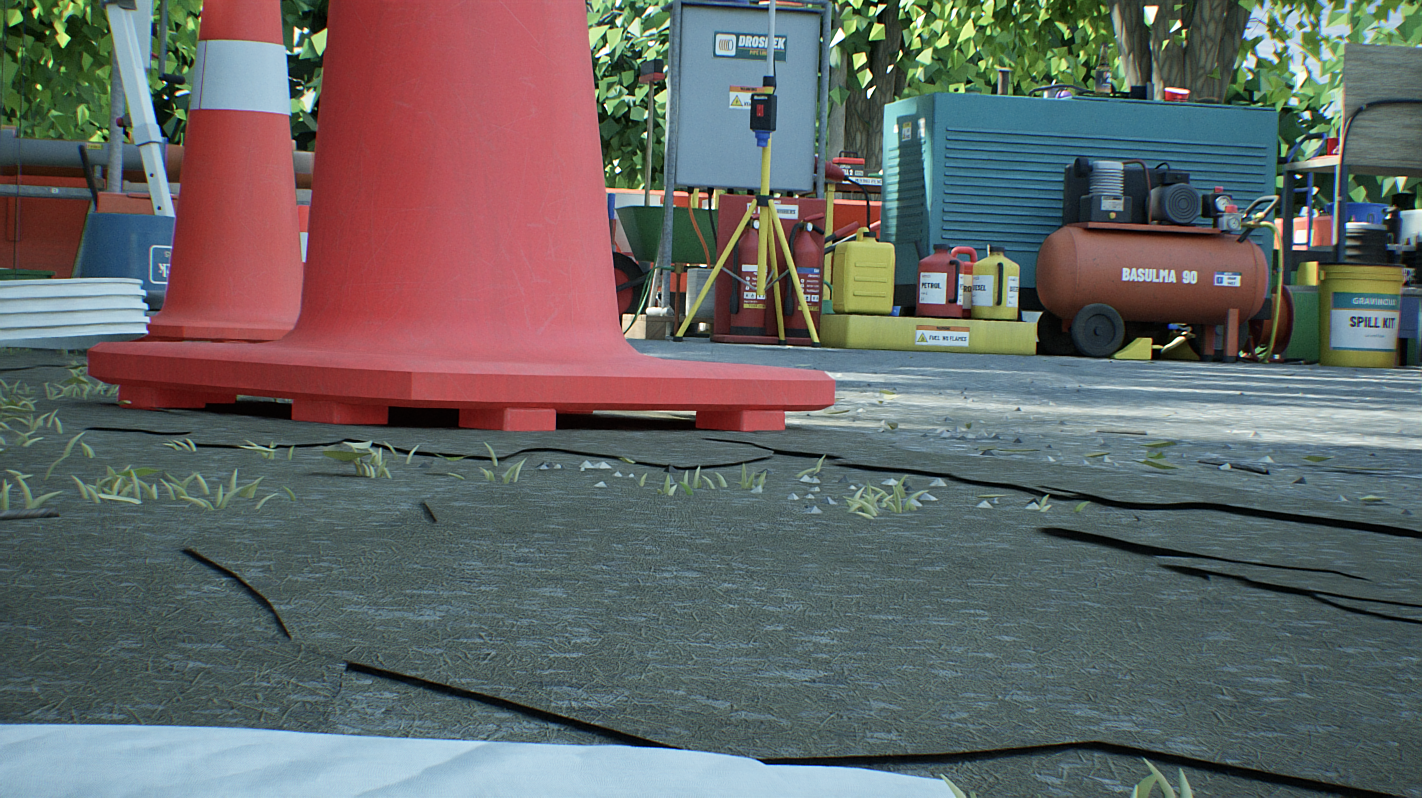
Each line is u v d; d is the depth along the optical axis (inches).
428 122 71.30
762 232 386.76
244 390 68.45
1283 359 424.05
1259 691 22.17
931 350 384.61
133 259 295.50
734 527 37.75
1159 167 412.32
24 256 556.23
